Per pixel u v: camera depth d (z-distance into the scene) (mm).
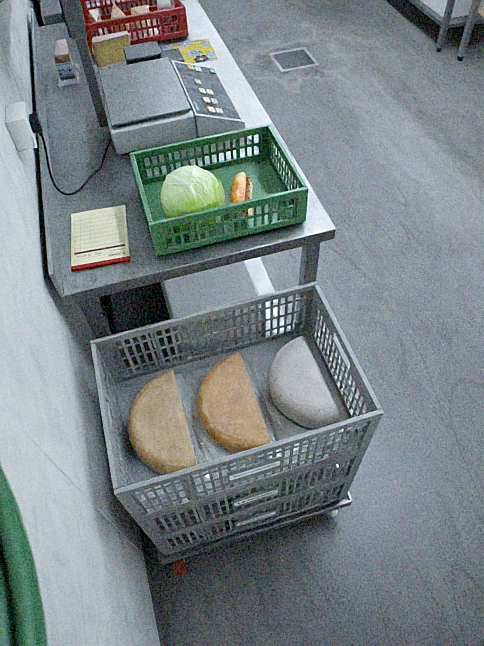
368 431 1165
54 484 851
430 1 3568
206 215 1202
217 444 1290
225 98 1614
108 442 1085
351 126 3070
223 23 3986
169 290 1698
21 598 408
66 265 1275
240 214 1293
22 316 927
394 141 2965
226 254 1274
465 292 2279
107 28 1872
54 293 1264
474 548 1644
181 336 1333
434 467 1814
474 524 1690
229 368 1344
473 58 3527
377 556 1646
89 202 1414
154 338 1304
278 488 1312
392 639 1502
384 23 3890
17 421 754
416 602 1559
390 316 2218
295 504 1502
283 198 1230
